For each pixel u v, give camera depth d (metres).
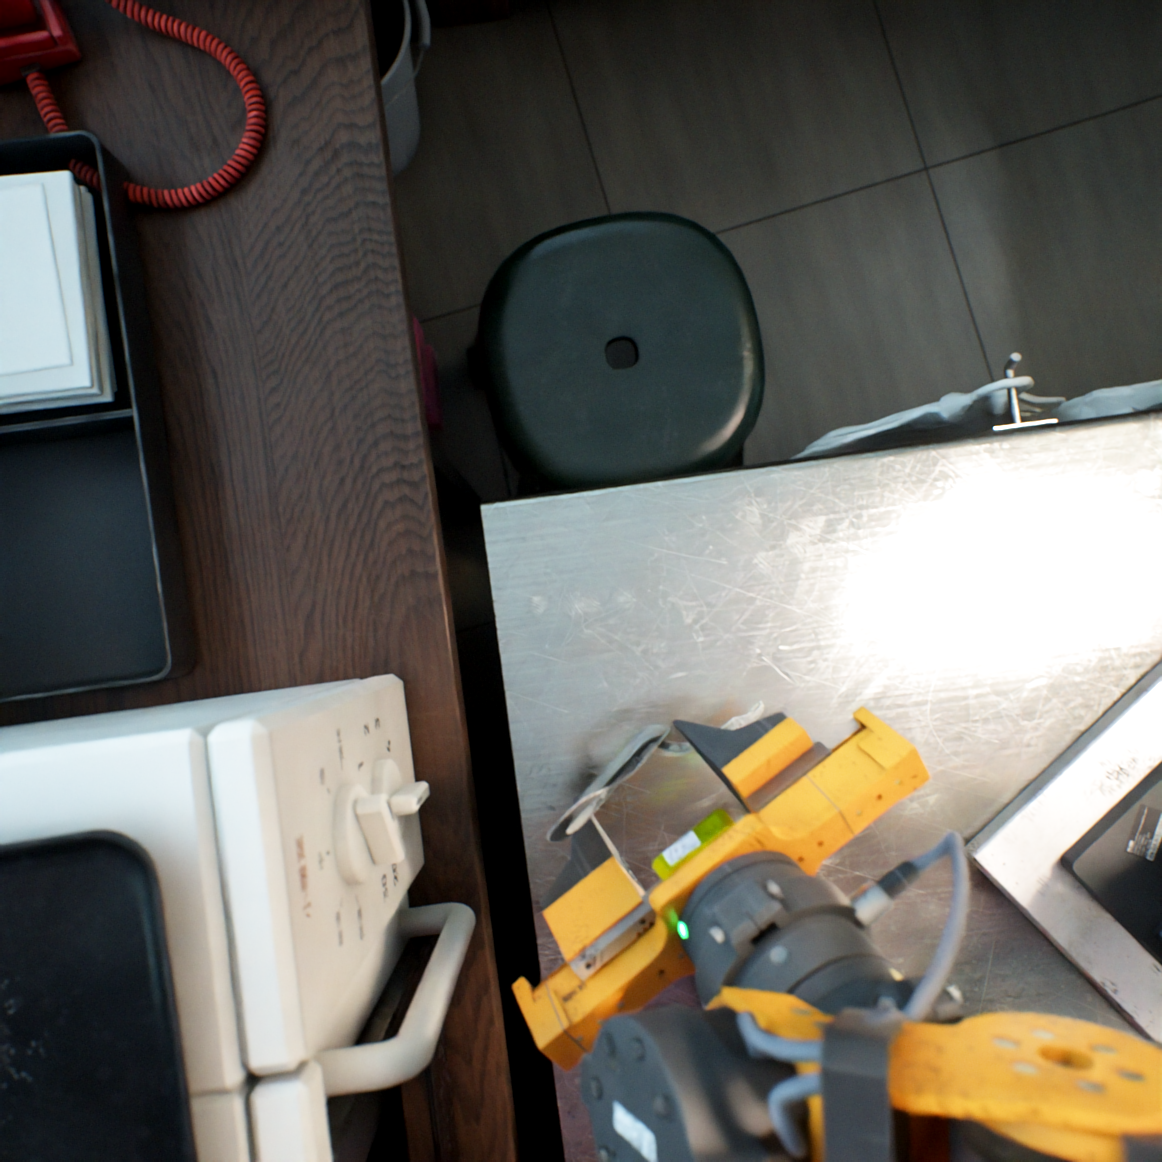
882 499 0.604
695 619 0.602
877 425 0.725
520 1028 1.109
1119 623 0.602
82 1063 0.321
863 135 1.426
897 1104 0.231
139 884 0.322
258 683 0.601
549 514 0.604
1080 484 0.605
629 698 0.600
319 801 0.381
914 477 0.605
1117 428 0.606
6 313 0.567
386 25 1.296
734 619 0.602
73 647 0.599
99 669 0.598
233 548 0.604
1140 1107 0.226
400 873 0.509
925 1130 0.293
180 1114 0.317
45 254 0.568
